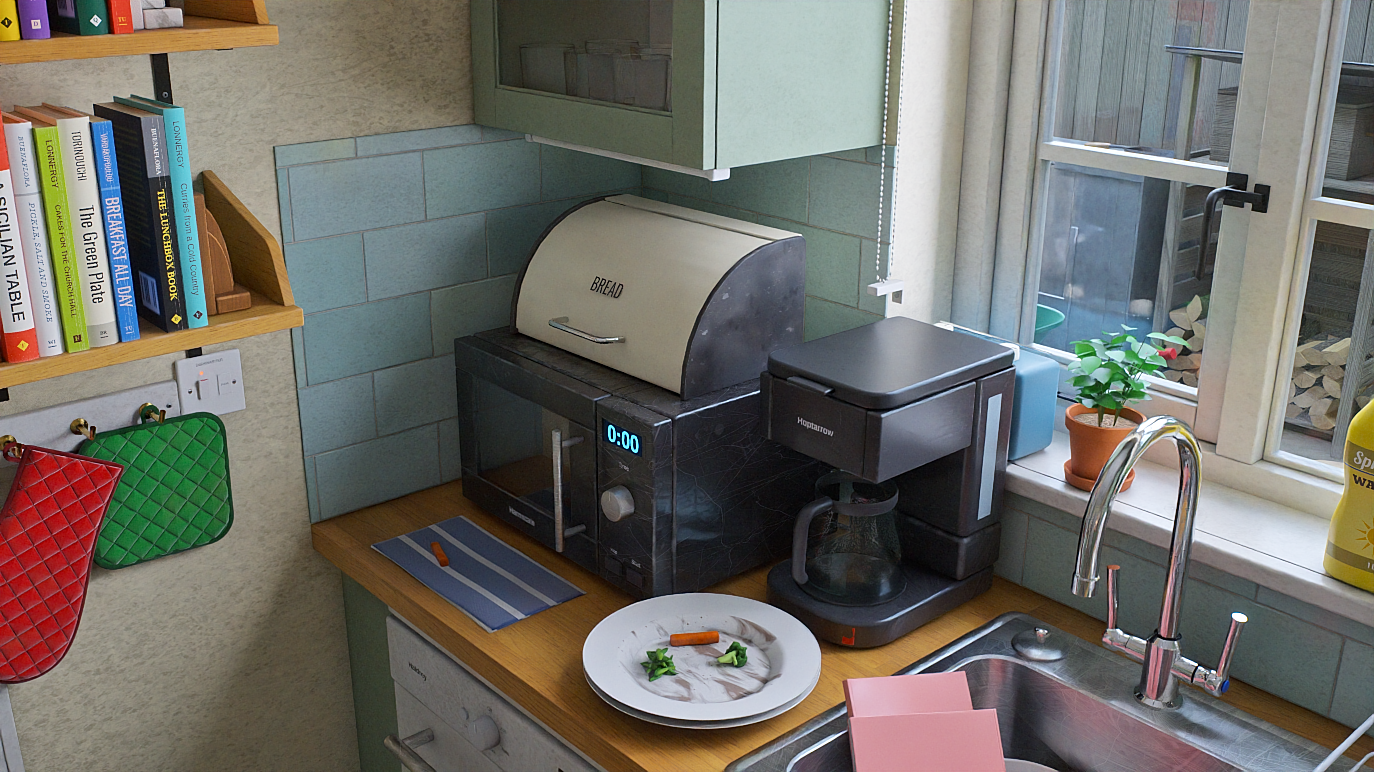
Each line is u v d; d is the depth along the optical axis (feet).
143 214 4.558
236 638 5.972
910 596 5.189
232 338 4.776
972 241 5.919
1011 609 5.356
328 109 5.614
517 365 5.653
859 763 4.455
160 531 5.484
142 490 5.385
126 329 4.526
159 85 5.096
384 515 6.179
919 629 5.203
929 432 4.865
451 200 6.126
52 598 5.157
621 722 4.589
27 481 4.985
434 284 6.182
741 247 5.383
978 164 5.801
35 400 5.100
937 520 5.306
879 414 4.655
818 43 5.171
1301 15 4.592
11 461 4.957
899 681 4.705
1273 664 4.709
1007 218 5.849
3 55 4.020
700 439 5.181
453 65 5.964
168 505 5.479
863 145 5.504
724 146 4.977
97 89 4.958
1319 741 4.469
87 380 5.219
